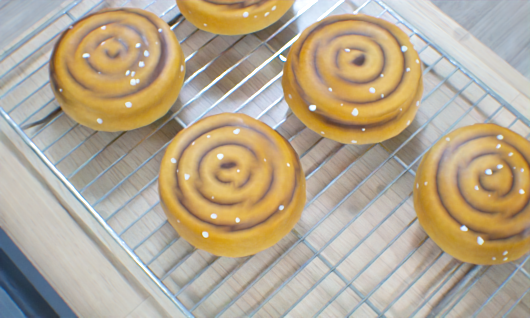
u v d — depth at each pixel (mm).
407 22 612
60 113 602
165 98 560
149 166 583
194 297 542
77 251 556
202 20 587
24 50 626
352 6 640
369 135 549
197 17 588
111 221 565
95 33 562
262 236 511
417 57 558
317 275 548
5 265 545
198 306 540
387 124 548
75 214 568
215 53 623
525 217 505
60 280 547
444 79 591
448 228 508
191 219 510
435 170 523
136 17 570
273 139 529
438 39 627
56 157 586
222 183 515
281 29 611
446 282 545
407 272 548
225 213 507
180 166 522
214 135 529
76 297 542
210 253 555
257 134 530
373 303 540
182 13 600
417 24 633
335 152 567
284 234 525
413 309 538
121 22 568
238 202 511
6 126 598
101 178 579
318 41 561
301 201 528
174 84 564
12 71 618
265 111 581
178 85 569
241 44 626
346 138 553
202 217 510
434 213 513
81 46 558
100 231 562
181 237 560
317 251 537
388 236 559
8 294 542
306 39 565
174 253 555
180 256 554
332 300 523
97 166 583
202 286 545
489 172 518
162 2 643
